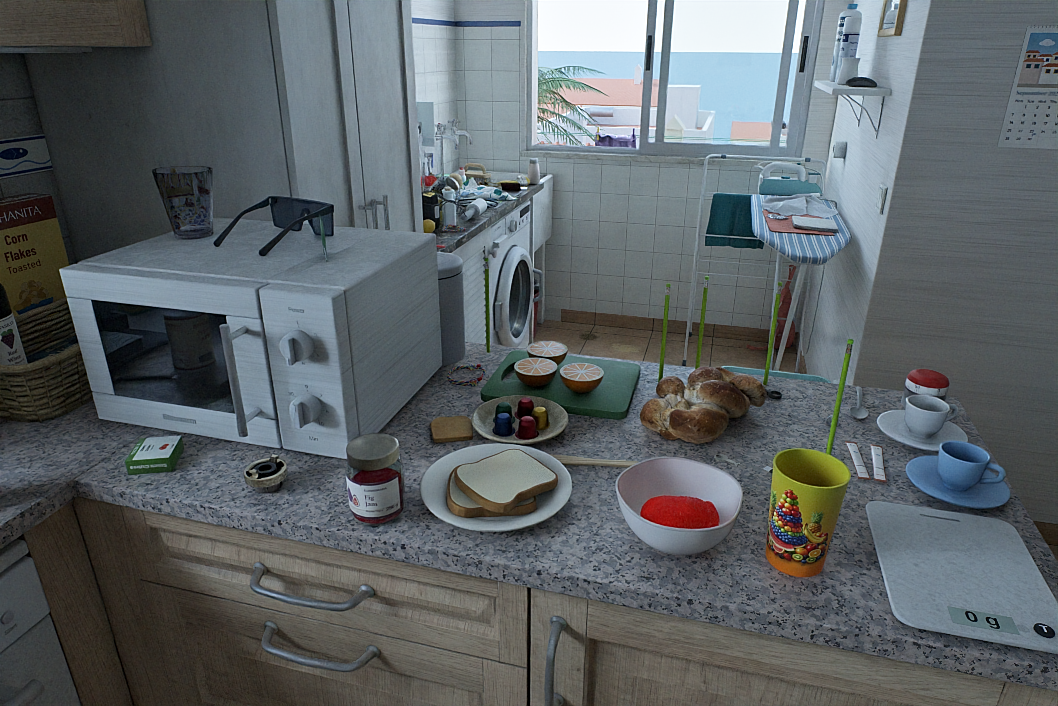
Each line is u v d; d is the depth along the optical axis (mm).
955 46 1836
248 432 1023
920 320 2116
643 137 3623
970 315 2073
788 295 3560
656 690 854
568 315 4063
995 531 846
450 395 1211
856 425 1120
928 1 1831
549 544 848
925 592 750
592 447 1055
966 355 2119
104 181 1529
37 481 965
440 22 3443
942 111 1898
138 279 970
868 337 2176
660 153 3625
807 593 774
